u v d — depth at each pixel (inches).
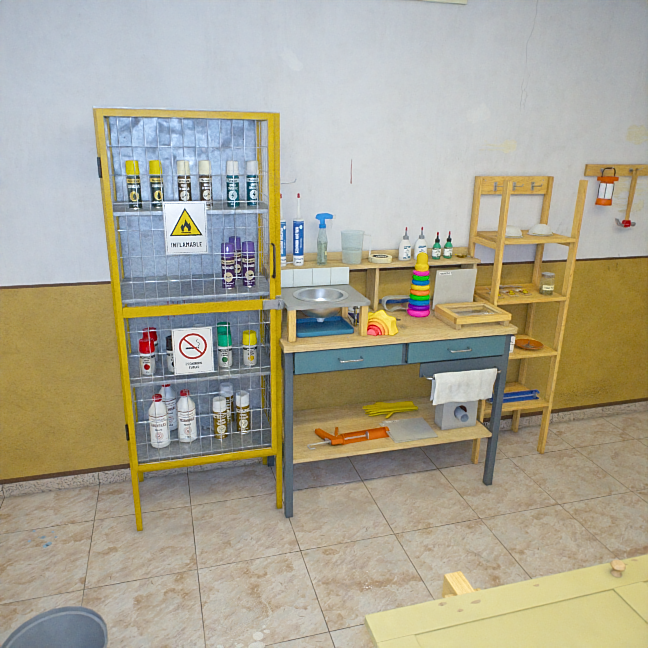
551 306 128.61
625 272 131.26
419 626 45.31
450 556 94.78
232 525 101.37
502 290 117.17
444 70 105.17
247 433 105.81
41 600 84.47
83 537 97.73
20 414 103.96
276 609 83.59
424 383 125.85
